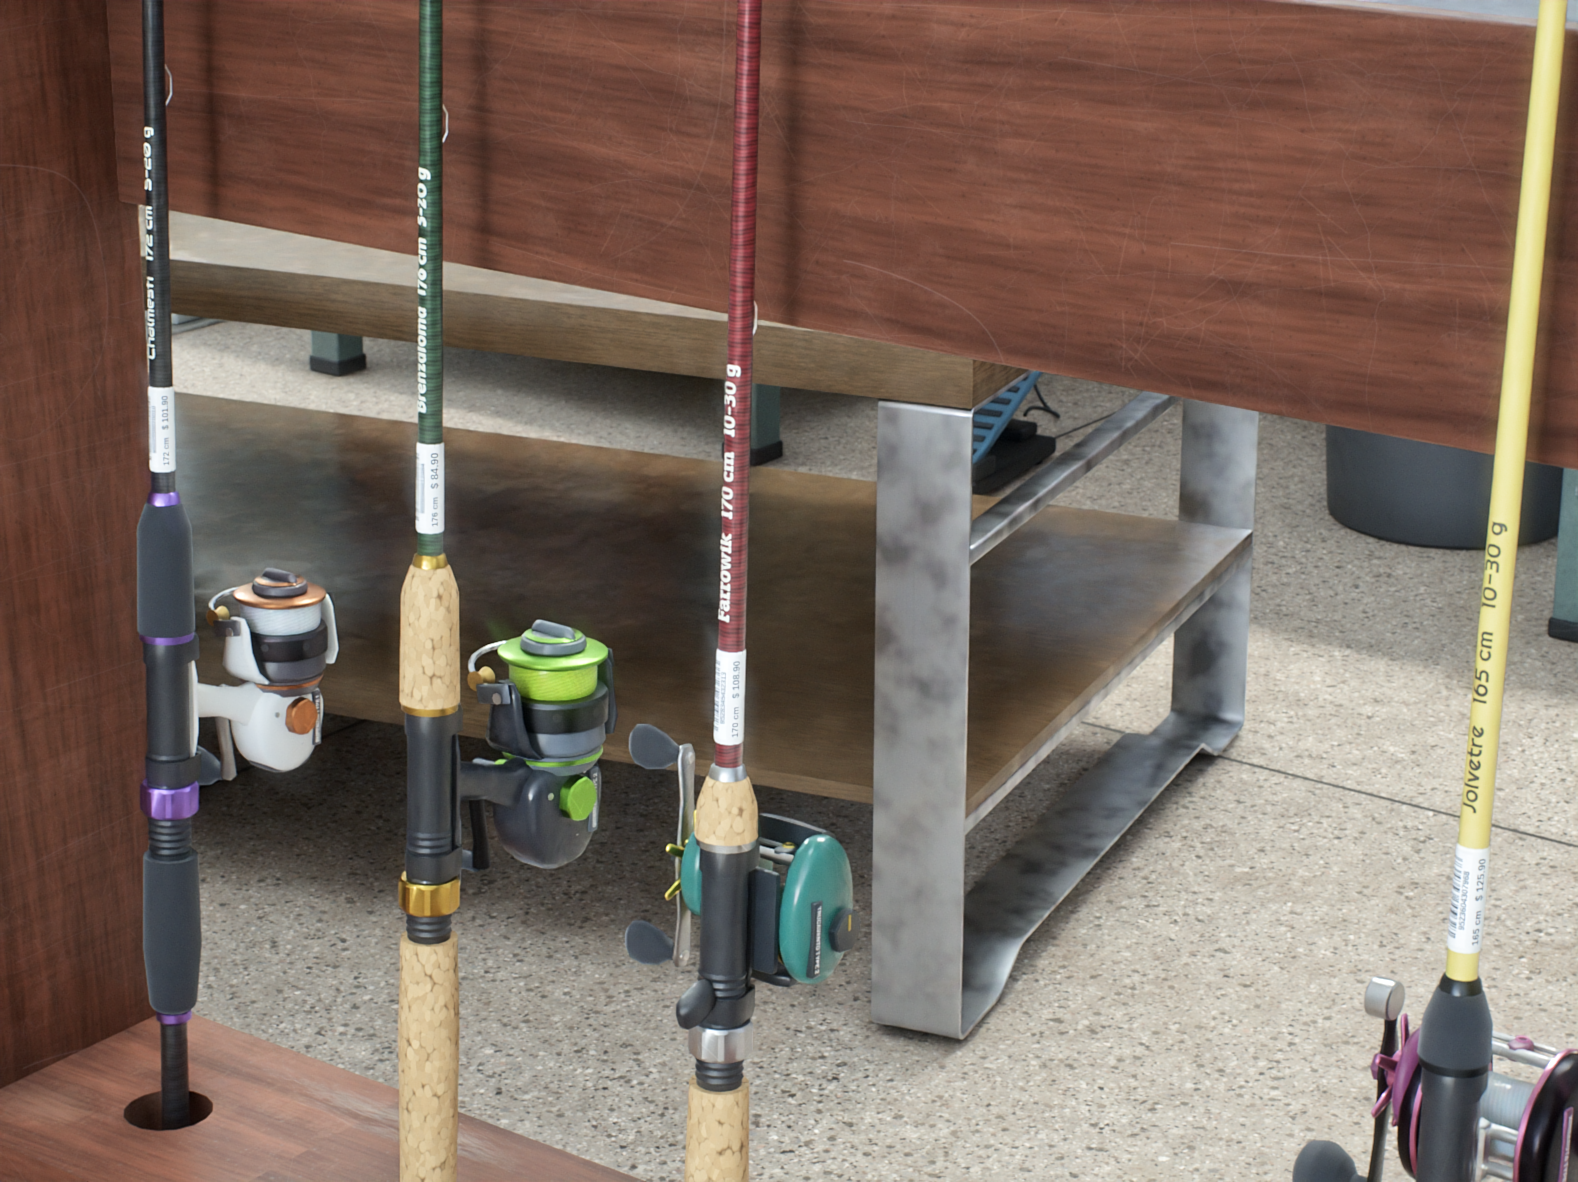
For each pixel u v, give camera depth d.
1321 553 3.039
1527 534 3.054
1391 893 2.329
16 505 1.569
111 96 1.567
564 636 1.511
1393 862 2.379
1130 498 3.196
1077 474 2.158
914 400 1.978
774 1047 2.103
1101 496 3.201
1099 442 2.208
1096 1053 2.096
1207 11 1.215
